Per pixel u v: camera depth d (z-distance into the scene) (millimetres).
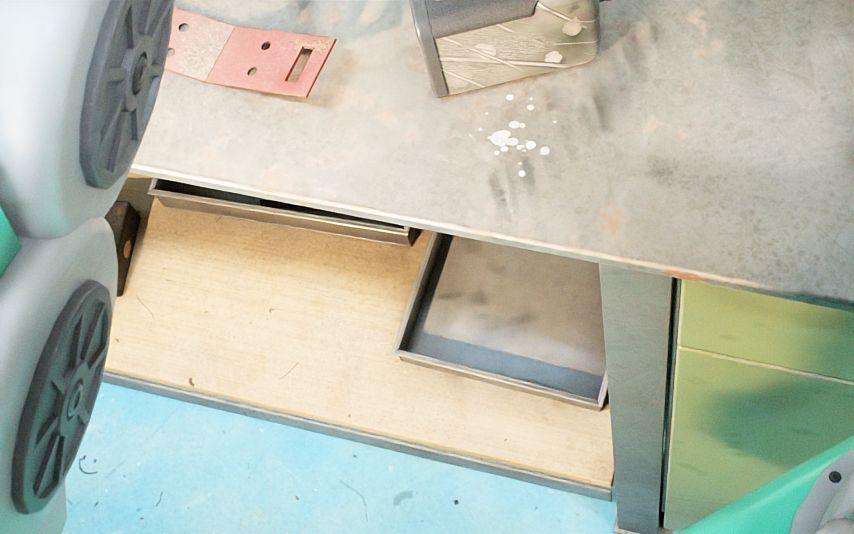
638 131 718
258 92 764
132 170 763
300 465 1595
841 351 797
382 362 1430
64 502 375
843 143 698
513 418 1384
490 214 712
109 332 323
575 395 1348
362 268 1477
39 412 278
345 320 1456
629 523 1463
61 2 248
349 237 1495
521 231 705
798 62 720
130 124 302
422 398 1407
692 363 888
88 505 1615
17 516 295
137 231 1535
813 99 710
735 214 691
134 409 1656
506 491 1546
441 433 1389
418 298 1427
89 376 315
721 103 717
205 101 767
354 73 759
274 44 760
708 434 1028
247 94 765
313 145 745
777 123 708
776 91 715
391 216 722
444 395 1405
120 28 267
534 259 1446
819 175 693
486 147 728
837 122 703
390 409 1408
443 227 715
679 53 733
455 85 730
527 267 1444
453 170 726
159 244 1527
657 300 837
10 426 270
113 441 1643
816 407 902
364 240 1490
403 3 773
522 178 717
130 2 269
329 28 774
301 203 739
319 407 1420
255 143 751
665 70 730
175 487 1608
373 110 748
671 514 1311
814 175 693
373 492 1569
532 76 741
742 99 716
